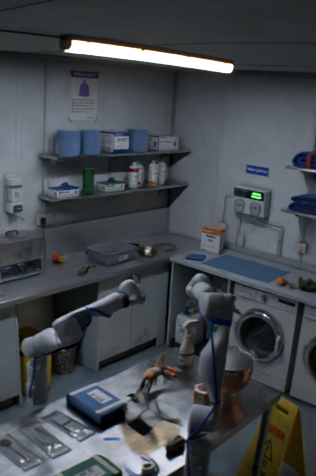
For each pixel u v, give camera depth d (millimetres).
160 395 2442
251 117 4612
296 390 4039
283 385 4121
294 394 4057
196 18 1907
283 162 4468
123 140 4487
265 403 2408
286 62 3438
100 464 1856
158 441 2088
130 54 2920
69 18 2045
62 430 2113
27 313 4364
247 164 4722
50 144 4161
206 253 4824
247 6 1586
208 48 2966
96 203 4700
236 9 1656
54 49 3480
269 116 4487
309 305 3856
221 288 4952
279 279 4049
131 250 4445
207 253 4826
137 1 1627
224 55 3327
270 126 4497
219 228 4832
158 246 4962
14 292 3602
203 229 4830
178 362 2775
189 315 4803
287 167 4121
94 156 4220
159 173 5035
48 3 1683
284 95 4353
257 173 4660
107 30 2396
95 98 4419
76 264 4295
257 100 4541
